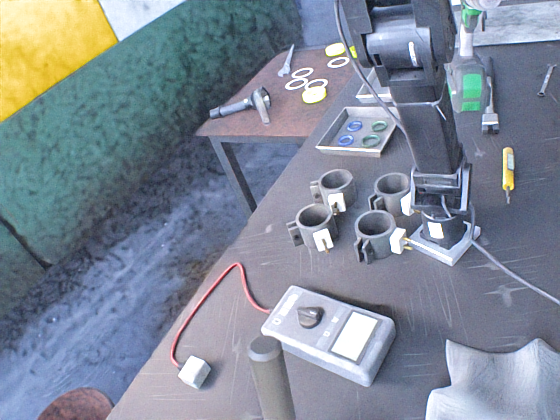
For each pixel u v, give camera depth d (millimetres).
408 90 428
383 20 376
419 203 613
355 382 531
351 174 780
